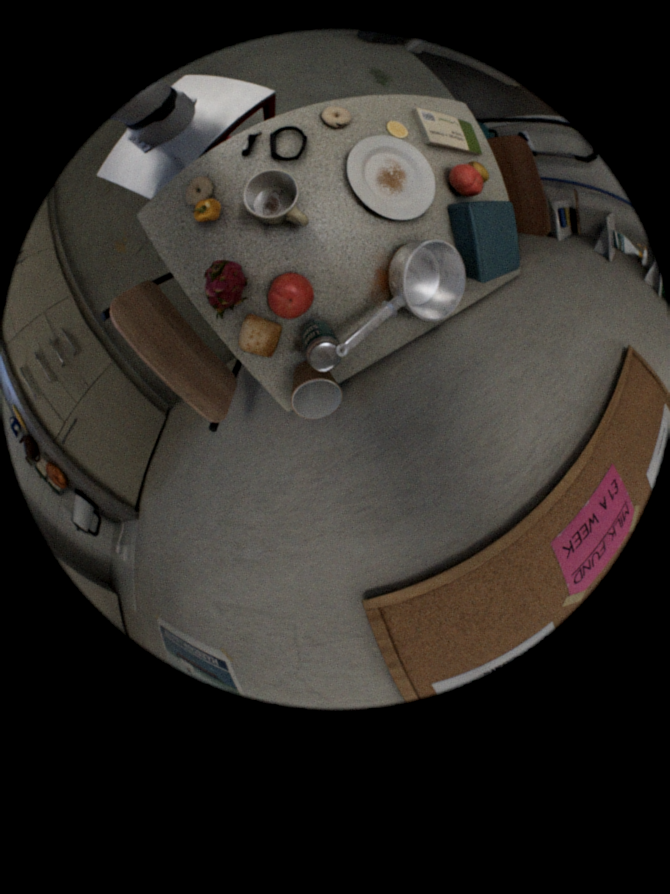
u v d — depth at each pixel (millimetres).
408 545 225
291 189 257
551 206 550
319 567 245
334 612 171
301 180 279
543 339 323
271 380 489
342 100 171
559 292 361
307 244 352
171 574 267
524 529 138
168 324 401
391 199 325
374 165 278
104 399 656
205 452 631
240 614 179
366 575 211
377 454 369
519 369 323
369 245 377
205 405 431
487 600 93
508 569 113
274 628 152
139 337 307
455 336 481
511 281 510
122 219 522
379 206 320
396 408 424
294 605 193
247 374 911
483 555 148
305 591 213
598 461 108
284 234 331
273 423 575
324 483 371
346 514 306
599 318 223
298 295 331
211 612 176
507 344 378
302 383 380
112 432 636
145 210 208
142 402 949
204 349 501
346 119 199
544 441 212
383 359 553
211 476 524
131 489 585
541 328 343
